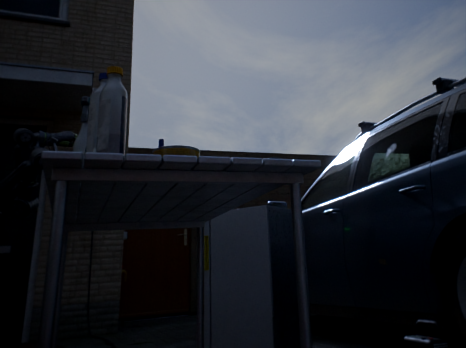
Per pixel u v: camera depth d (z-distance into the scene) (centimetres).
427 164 256.8
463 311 224.7
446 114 266.8
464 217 233.4
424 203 252.0
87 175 100.6
